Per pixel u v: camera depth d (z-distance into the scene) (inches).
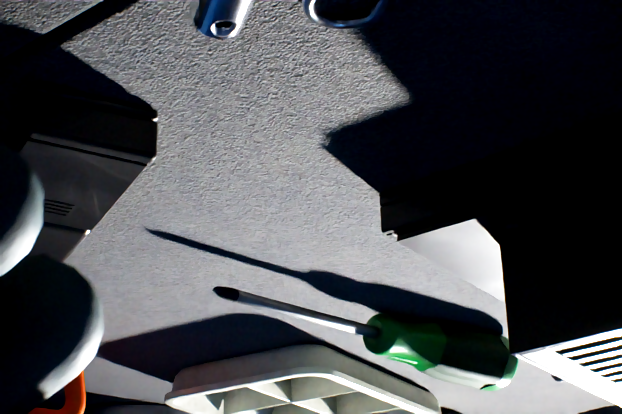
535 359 15.44
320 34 12.05
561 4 11.57
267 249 17.92
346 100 13.44
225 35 10.94
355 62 12.62
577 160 14.04
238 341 22.63
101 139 12.86
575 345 14.86
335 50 12.37
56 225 14.99
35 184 3.59
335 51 12.39
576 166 14.02
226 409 25.67
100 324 4.16
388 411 27.99
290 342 22.78
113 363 24.05
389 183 15.70
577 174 14.06
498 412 29.62
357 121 13.95
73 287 4.06
